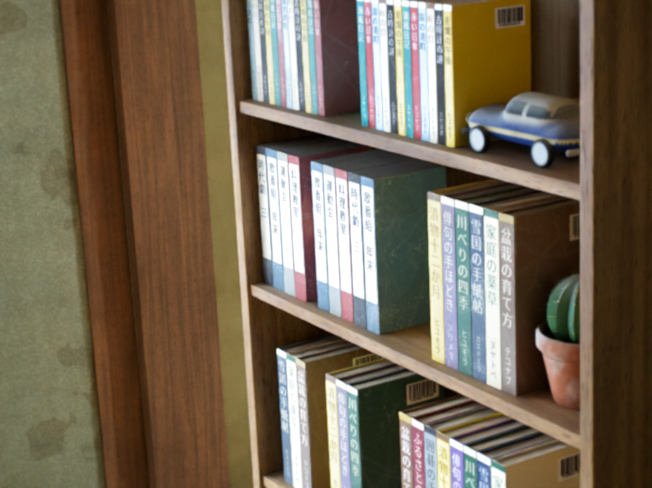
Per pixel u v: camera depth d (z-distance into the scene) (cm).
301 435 191.4
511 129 142.5
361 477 179.9
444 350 158.8
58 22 287.2
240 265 192.8
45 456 305.2
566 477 158.3
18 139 287.7
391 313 170.2
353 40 171.5
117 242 302.7
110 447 311.8
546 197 151.9
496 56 150.8
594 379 134.6
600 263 132.0
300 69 174.3
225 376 325.3
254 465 200.4
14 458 301.5
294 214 182.1
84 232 298.2
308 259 182.5
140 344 307.0
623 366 136.3
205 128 309.7
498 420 166.0
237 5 183.0
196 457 318.3
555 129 137.8
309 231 181.7
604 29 126.4
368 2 159.1
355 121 167.7
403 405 181.2
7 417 298.7
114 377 308.9
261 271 193.1
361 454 179.2
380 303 169.0
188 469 317.8
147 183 298.2
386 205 166.6
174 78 302.0
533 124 140.0
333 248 175.3
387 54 157.8
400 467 183.0
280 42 177.2
